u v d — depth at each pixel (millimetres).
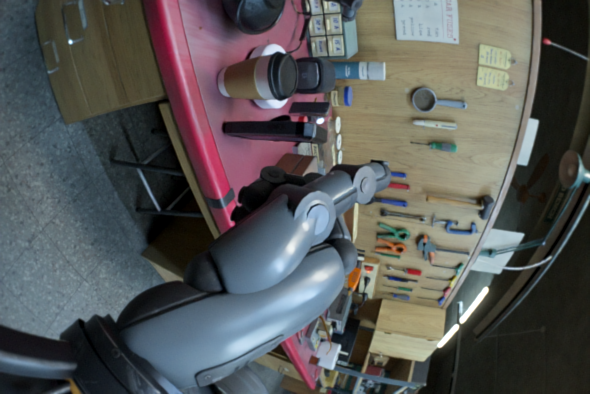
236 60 354
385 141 836
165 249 1084
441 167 798
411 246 1076
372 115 799
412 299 1318
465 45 531
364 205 1046
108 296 886
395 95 724
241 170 417
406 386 1317
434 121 704
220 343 70
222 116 352
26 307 476
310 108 529
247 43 369
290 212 95
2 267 398
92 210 813
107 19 276
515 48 452
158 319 64
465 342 3439
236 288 79
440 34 546
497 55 495
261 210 97
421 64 629
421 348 1233
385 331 1245
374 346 1424
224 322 72
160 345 60
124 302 973
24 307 467
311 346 1004
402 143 813
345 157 943
